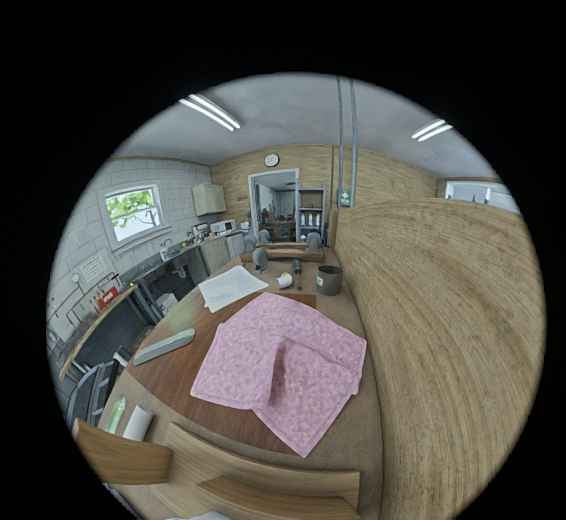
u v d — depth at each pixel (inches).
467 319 2.12
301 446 5.20
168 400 6.26
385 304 7.90
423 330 4.31
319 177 63.36
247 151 47.36
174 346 9.68
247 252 25.19
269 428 5.99
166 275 58.85
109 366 10.45
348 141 34.50
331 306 13.88
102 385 7.24
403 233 5.20
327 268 16.03
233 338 10.21
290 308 13.27
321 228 80.36
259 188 139.46
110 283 23.70
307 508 2.04
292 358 8.85
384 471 3.68
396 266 6.41
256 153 50.17
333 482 3.41
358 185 62.23
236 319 12.26
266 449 5.13
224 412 6.44
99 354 19.24
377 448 4.75
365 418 6.17
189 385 7.40
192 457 3.69
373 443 5.02
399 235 5.62
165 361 8.58
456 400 1.99
